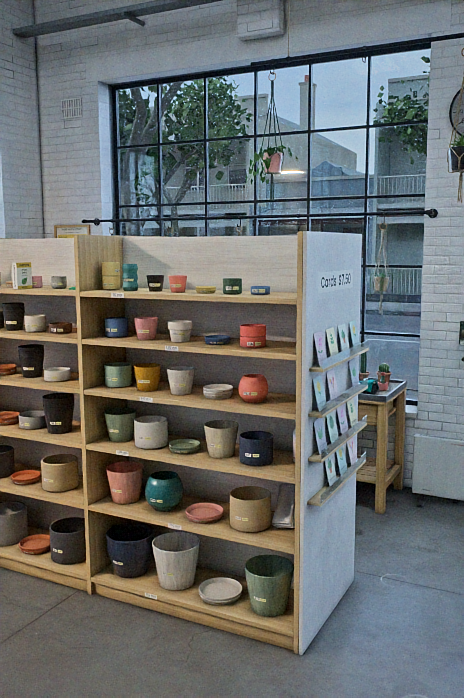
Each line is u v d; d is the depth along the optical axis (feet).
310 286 9.382
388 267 17.224
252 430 11.322
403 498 16.320
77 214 20.649
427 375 16.478
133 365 12.261
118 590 11.628
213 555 12.024
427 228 16.004
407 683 9.414
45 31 19.500
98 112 19.798
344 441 10.557
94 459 11.685
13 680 9.514
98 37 19.447
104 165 20.188
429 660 9.934
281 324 10.819
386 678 9.524
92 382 11.502
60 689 9.316
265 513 10.516
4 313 12.319
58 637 10.559
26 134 20.403
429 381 16.480
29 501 13.935
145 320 10.929
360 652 10.137
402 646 10.284
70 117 20.252
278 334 10.867
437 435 16.557
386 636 10.550
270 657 10.023
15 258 13.210
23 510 13.208
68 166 20.567
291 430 10.992
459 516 15.220
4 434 12.293
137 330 11.043
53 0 19.986
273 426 11.132
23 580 12.374
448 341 16.137
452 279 15.900
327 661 9.920
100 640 10.474
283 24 16.819
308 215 16.669
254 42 17.317
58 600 11.667
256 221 18.722
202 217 18.026
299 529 9.800
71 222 20.797
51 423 12.045
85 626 10.863
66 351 12.938
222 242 11.102
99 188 20.148
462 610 11.293
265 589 10.370
